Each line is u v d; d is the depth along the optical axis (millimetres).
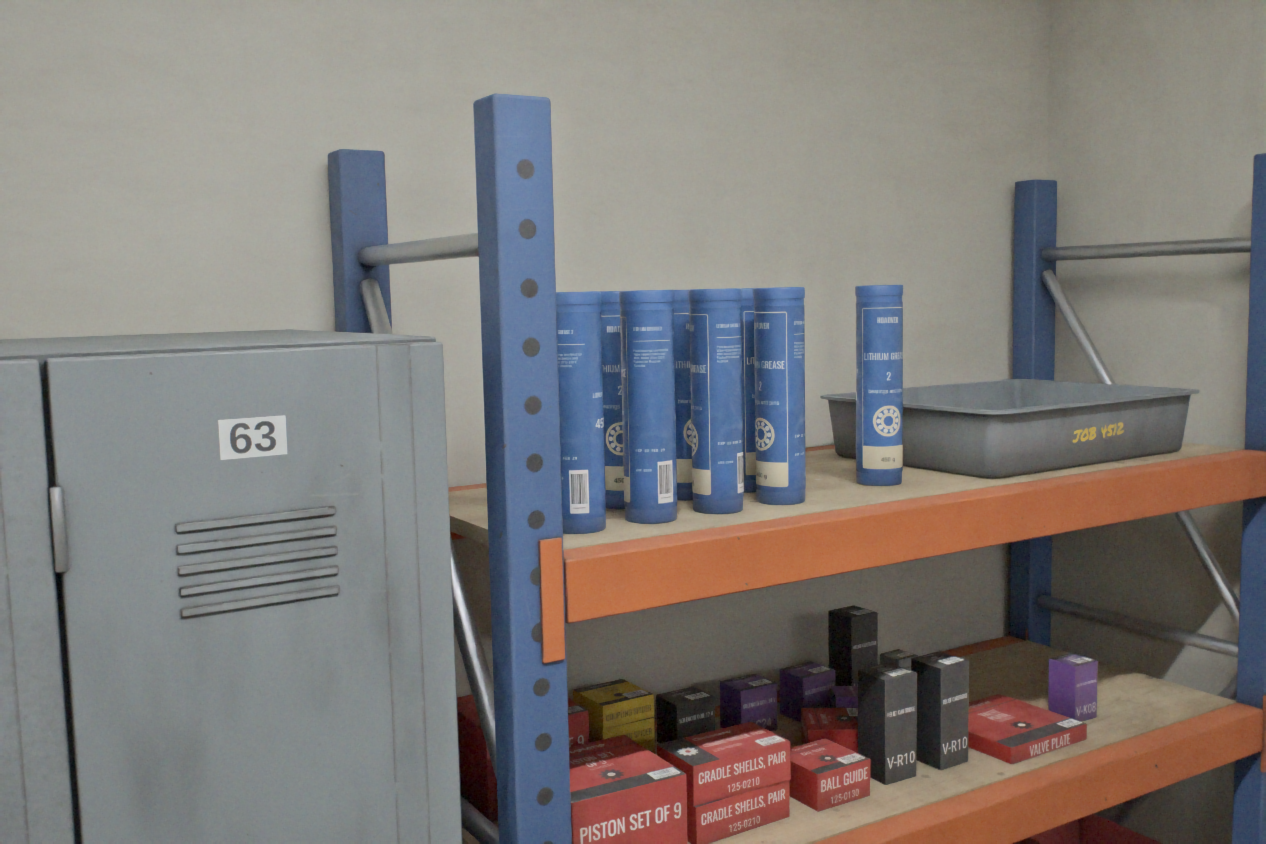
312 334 1144
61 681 855
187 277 1323
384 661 980
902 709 1439
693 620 1719
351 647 965
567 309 1145
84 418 849
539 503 1044
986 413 1415
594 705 1489
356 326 1363
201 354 887
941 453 1497
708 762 1288
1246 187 1737
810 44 1749
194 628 899
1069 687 1624
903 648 1942
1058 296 1928
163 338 1122
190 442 887
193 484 891
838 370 1825
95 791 872
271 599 926
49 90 1238
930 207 1898
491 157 1003
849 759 1401
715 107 1670
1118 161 1914
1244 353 1758
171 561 887
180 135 1308
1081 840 1902
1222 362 1788
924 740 1494
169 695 894
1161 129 1845
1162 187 1851
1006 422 1429
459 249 1118
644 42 1603
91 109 1260
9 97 1220
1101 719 1636
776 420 1290
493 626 1070
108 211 1276
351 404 949
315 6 1373
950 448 1483
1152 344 1886
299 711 946
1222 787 1839
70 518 849
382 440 965
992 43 1941
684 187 1654
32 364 829
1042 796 1427
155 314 1309
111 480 861
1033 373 1962
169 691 893
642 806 1197
